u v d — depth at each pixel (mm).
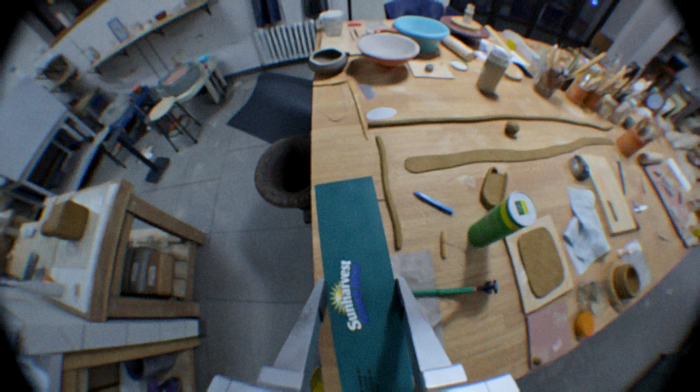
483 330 357
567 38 1731
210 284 1161
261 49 1877
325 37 883
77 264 452
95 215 560
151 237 1085
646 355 543
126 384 581
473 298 393
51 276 415
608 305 310
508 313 365
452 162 547
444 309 390
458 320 375
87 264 456
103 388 478
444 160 550
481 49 882
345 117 645
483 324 363
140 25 1218
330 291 155
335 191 193
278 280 1178
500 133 599
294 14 1654
